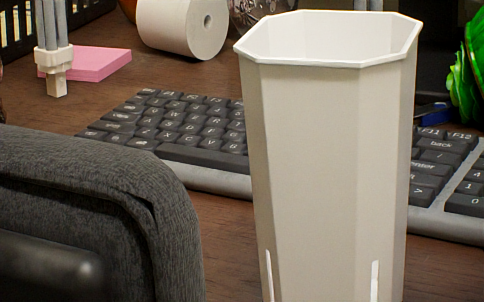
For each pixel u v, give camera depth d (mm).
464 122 940
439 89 995
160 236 390
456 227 739
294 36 679
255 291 700
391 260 622
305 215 613
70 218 407
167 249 391
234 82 1099
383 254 619
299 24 679
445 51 1101
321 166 601
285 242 623
